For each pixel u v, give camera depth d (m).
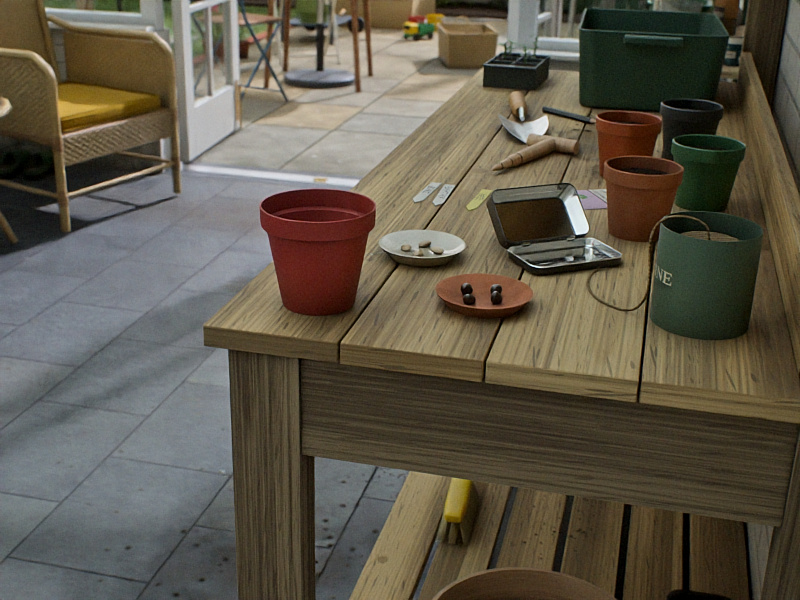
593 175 1.509
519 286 1.065
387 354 0.951
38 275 3.491
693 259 0.960
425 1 9.337
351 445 1.011
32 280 3.448
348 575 2.048
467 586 1.539
